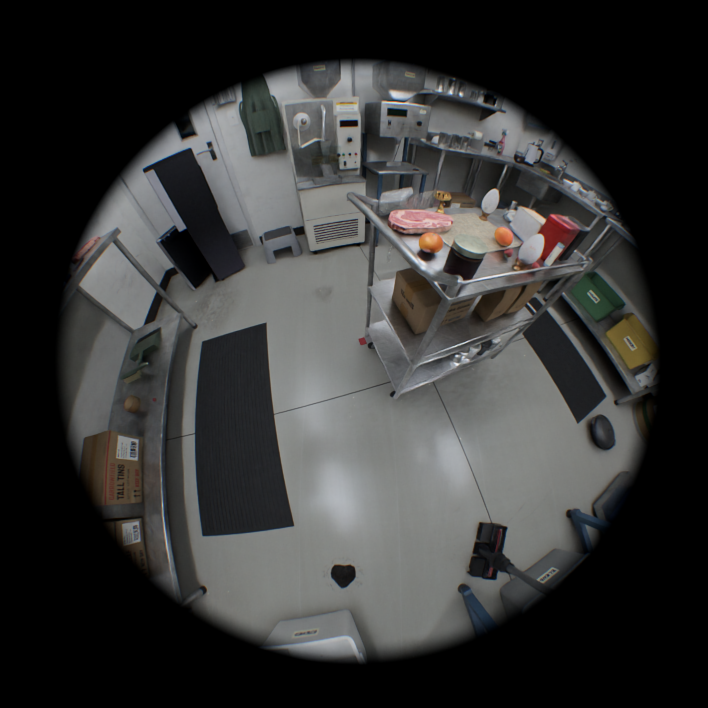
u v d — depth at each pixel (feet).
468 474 3.010
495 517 2.619
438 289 1.325
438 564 2.338
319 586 2.209
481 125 4.048
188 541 2.371
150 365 3.319
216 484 2.904
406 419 3.511
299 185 4.113
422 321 2.160
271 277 5.377
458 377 3.881
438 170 4.170
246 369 3.977
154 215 3.973
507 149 4.765
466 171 5.538
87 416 2.295
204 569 2.171
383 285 2.797
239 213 5.119
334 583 2.239
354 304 4.798
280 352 4.184
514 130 4.111
